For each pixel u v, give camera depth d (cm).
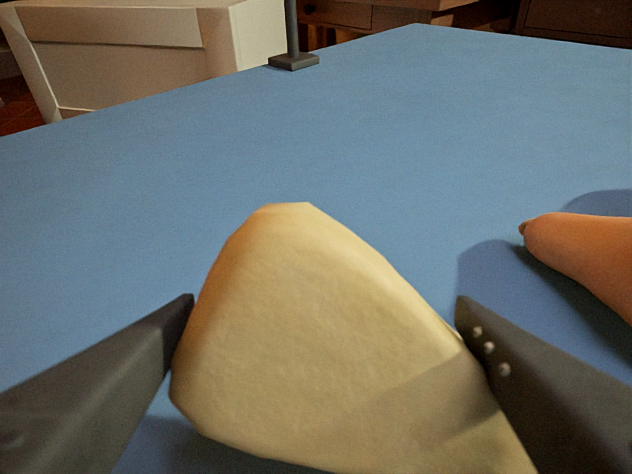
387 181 33.5
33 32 113.1
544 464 7.7
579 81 51.7
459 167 34.9
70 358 8.9
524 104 46.1
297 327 10.1
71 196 33.7
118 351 9.2
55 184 35.4
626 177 32.5
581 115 42.9
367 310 10.0
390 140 39.9
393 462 10.6
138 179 35.5
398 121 43.6
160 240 28.3
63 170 37.5
